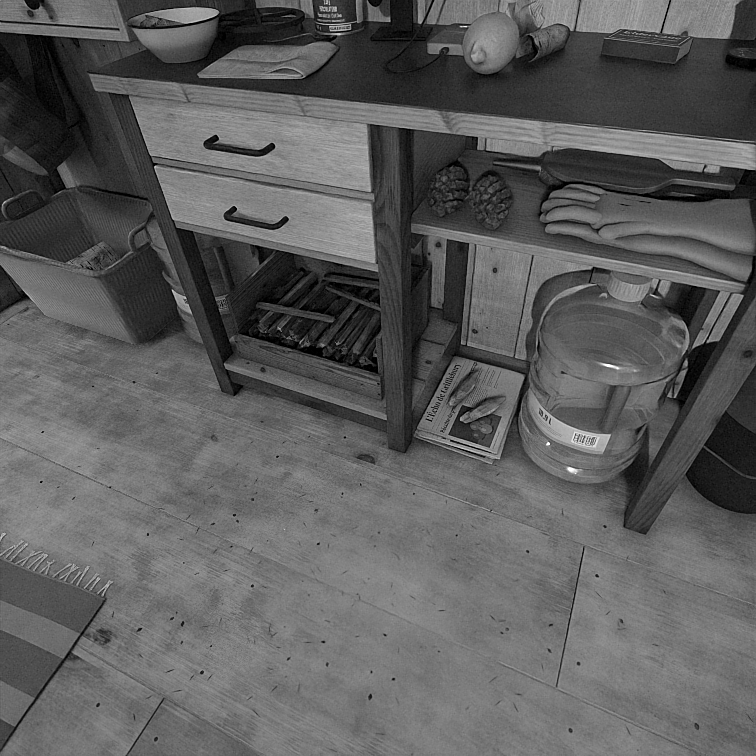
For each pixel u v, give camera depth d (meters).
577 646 0.928
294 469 1.225
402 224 0.825
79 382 1.467
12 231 1.572
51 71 1.388
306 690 0.897
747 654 0.908
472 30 0.707
